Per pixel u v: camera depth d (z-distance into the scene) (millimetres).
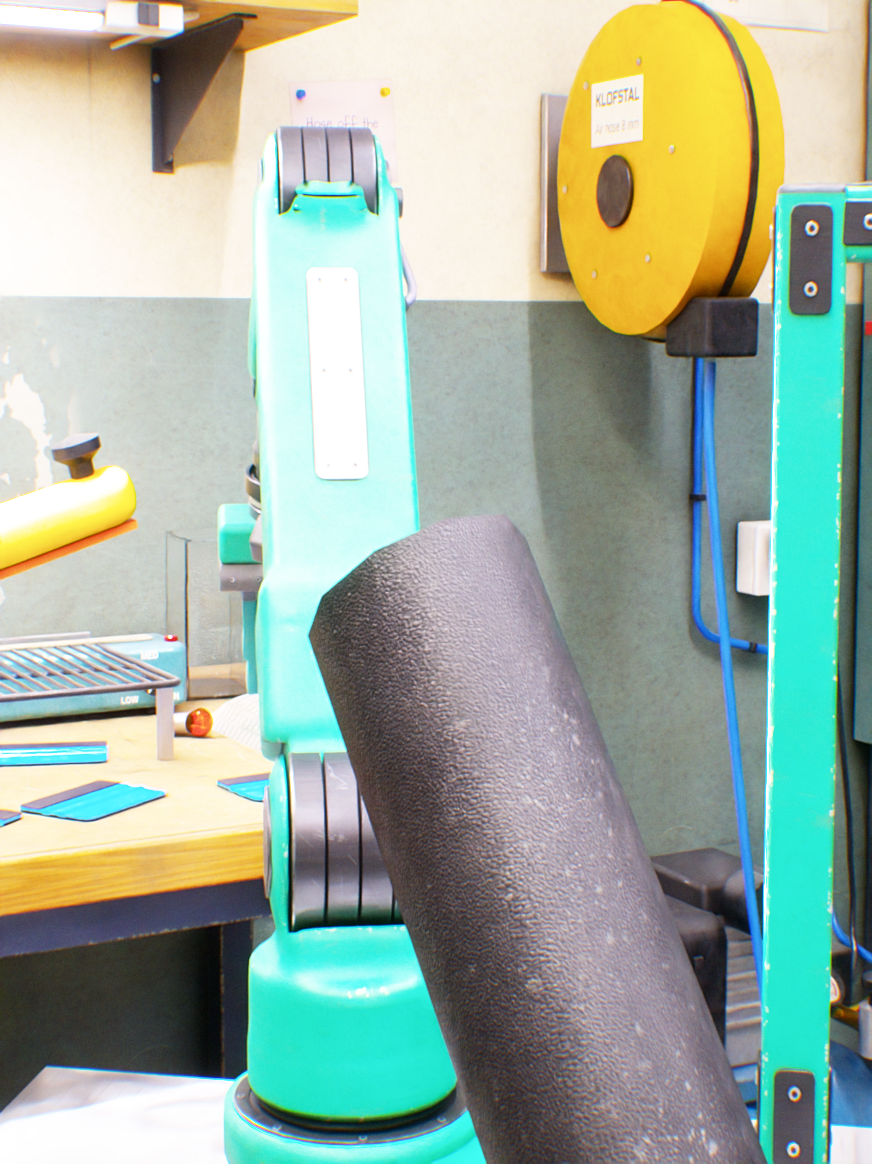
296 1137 961
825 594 905
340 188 1105
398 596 243
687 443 2433
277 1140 962
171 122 2038
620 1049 223
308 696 993
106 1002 2121
